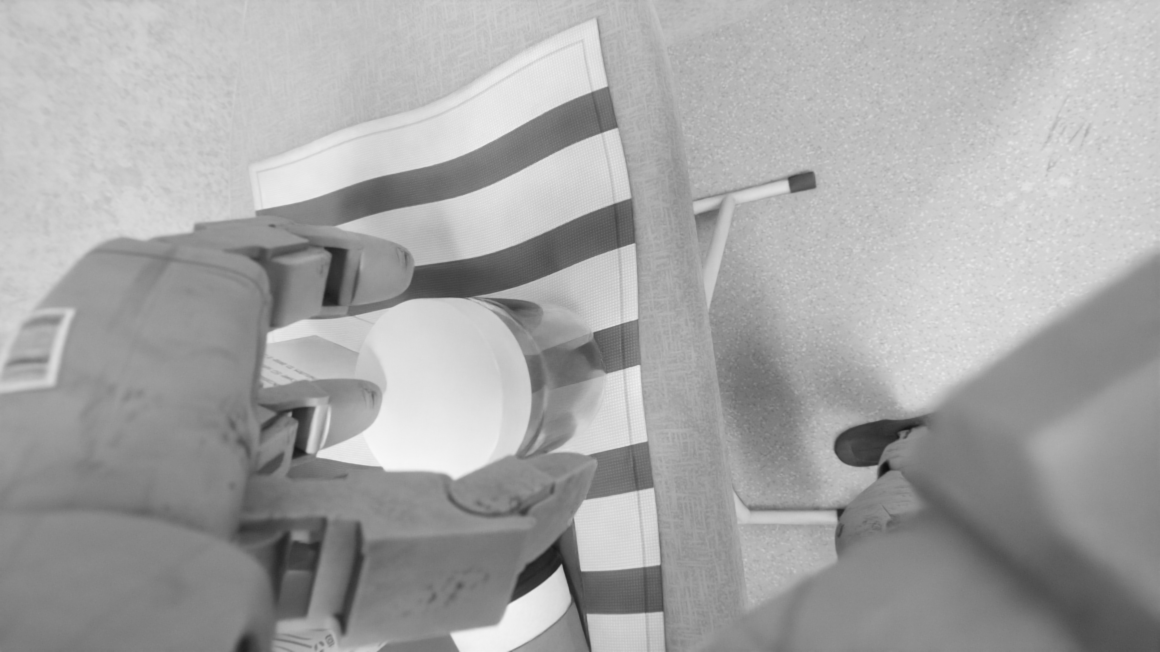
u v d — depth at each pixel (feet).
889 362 3.382
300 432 0.685
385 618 0.369
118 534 0.219
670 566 0.977
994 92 3.117
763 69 3.665
